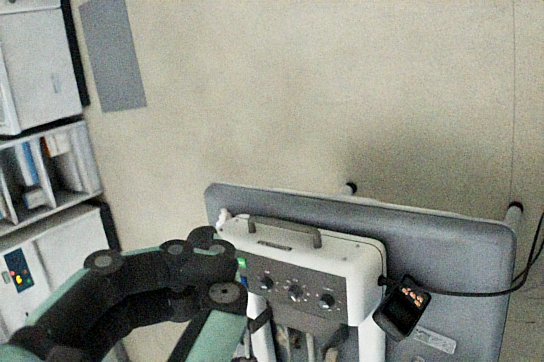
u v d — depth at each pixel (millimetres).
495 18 975
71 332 189
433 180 1243
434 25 1081
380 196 1379
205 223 2015
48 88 2064
